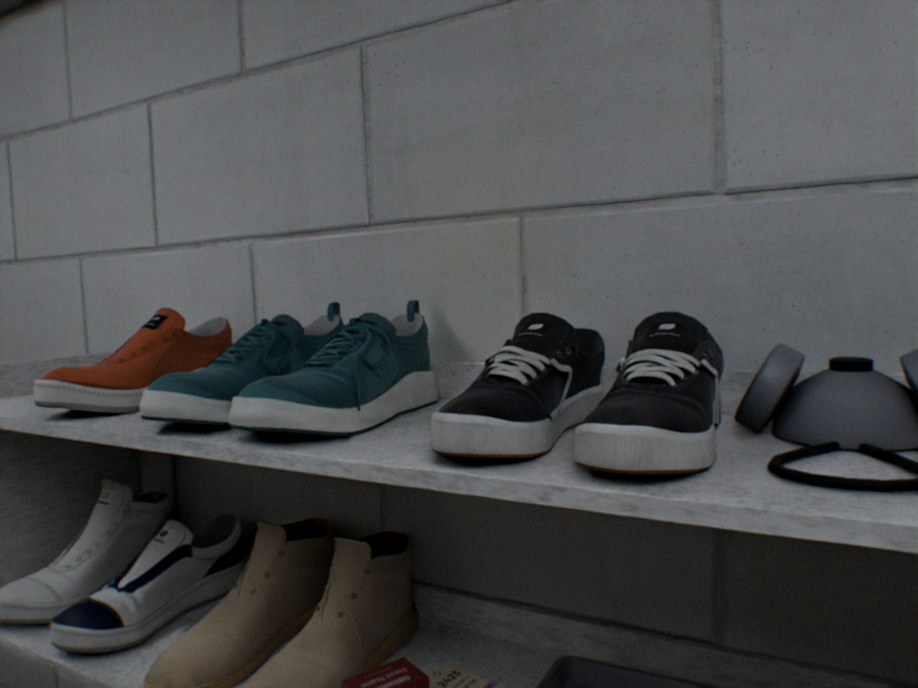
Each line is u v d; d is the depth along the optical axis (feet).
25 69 4.229
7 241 4.489
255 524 3.543
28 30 4.179
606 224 2.496
